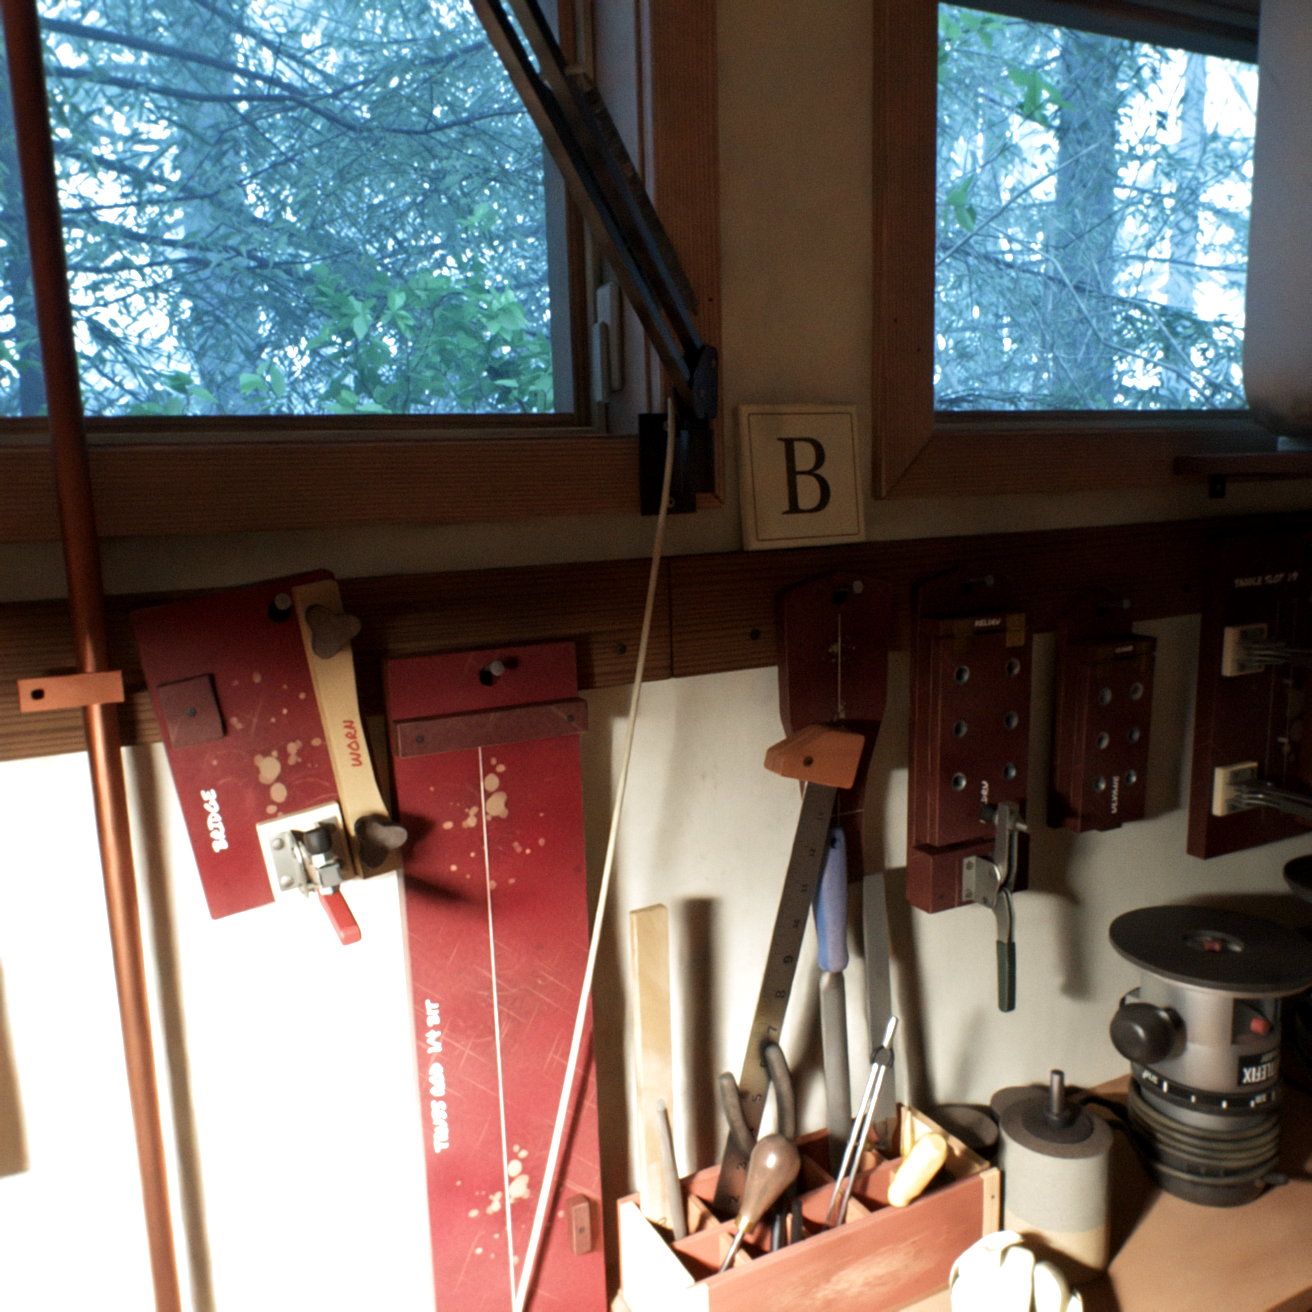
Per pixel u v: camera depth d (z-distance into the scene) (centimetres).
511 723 66.0
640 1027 72.1
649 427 70.9
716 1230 73.9
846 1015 81.0
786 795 82.2
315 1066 69.0
